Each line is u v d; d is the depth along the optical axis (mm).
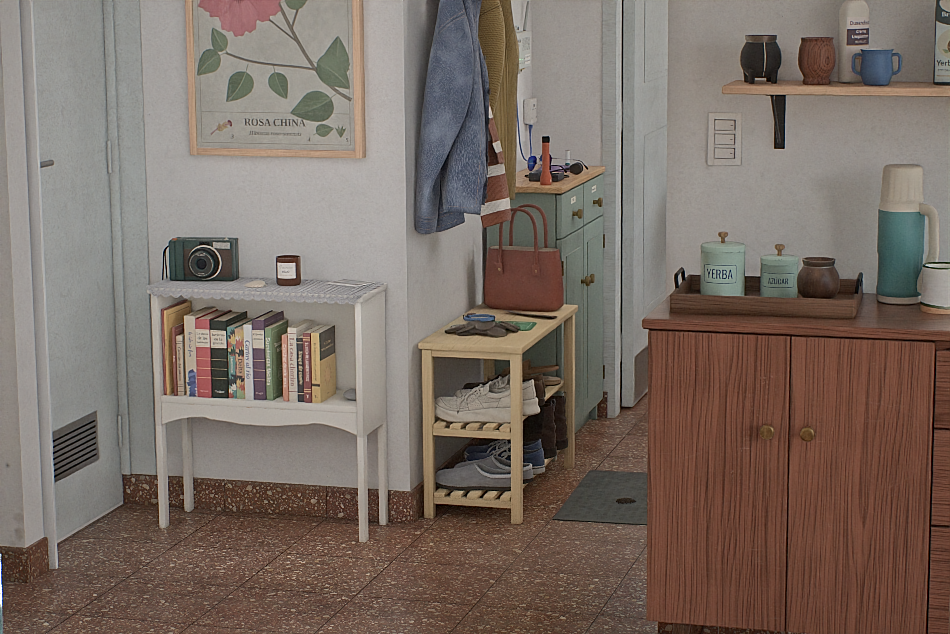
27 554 5313
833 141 4604
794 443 4304
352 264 5763
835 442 4281
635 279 7160
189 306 5866
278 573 5391
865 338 4239
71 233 5676
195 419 5971
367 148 5693
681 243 4734
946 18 4387
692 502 4384
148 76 5829
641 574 5357
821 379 4266
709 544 4390
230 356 5691
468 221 6298
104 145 5849
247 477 5959
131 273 5932
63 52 5589
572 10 6892
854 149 4595
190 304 5873
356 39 5611
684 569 4414
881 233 4471
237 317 5752
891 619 4313
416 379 5851
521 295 6251
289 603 5148
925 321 4281
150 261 5924
